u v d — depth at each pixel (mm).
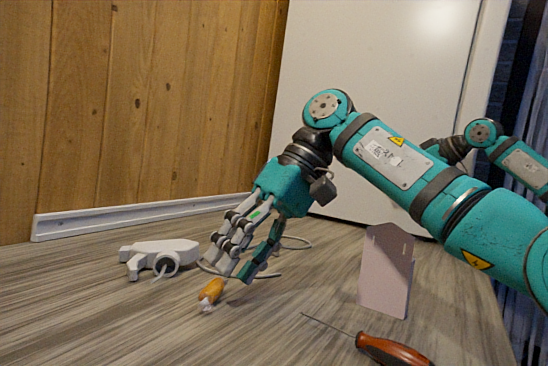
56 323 403
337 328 433
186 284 533
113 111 734
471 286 728
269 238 522
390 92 1088
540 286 320
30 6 590
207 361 365
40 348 361
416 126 1063
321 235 954
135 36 756
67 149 666
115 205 773
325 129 489
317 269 678
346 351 418
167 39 830
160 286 516
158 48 811
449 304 613
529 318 2584
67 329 394
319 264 709
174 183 917
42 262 556
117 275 537
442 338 489
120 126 753
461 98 1035
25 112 602
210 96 990
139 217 820
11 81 580
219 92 1022
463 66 1022
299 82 1188
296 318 475
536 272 323
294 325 457
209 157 1026
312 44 1171
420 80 1059
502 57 1609
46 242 640
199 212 998
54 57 627
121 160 768
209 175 1039
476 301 649
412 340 469
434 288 678
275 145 1221
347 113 485
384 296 533
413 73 1066
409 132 1070
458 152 919
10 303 435
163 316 437
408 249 518
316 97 507
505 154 864
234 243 451
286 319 469
